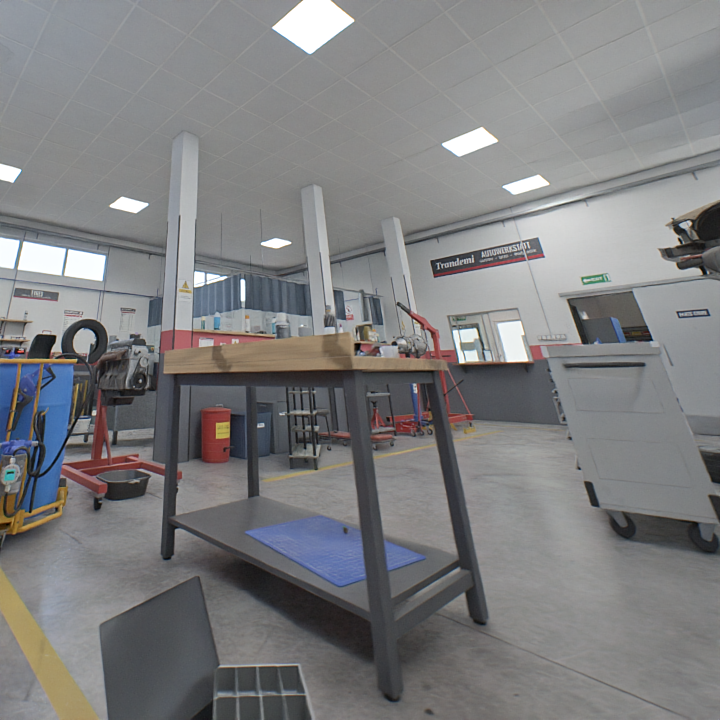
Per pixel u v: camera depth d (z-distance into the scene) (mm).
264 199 7970
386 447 4944
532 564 1861
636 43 4281
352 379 1403
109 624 977
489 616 1462
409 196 7889
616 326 7813
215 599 1589
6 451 2160
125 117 5431
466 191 7695
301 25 4020
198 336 4861
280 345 1662
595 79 4793
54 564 1899
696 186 6426
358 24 4024
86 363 2513
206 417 4289
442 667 1209
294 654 1270
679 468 2063
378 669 1119
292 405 4905
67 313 8801
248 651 1286
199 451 4397
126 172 6882
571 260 7417
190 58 4436
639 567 1824
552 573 1775
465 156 6465
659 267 6518
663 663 1218
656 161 6665
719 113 5447
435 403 1698
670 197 6623
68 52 4341
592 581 1704
